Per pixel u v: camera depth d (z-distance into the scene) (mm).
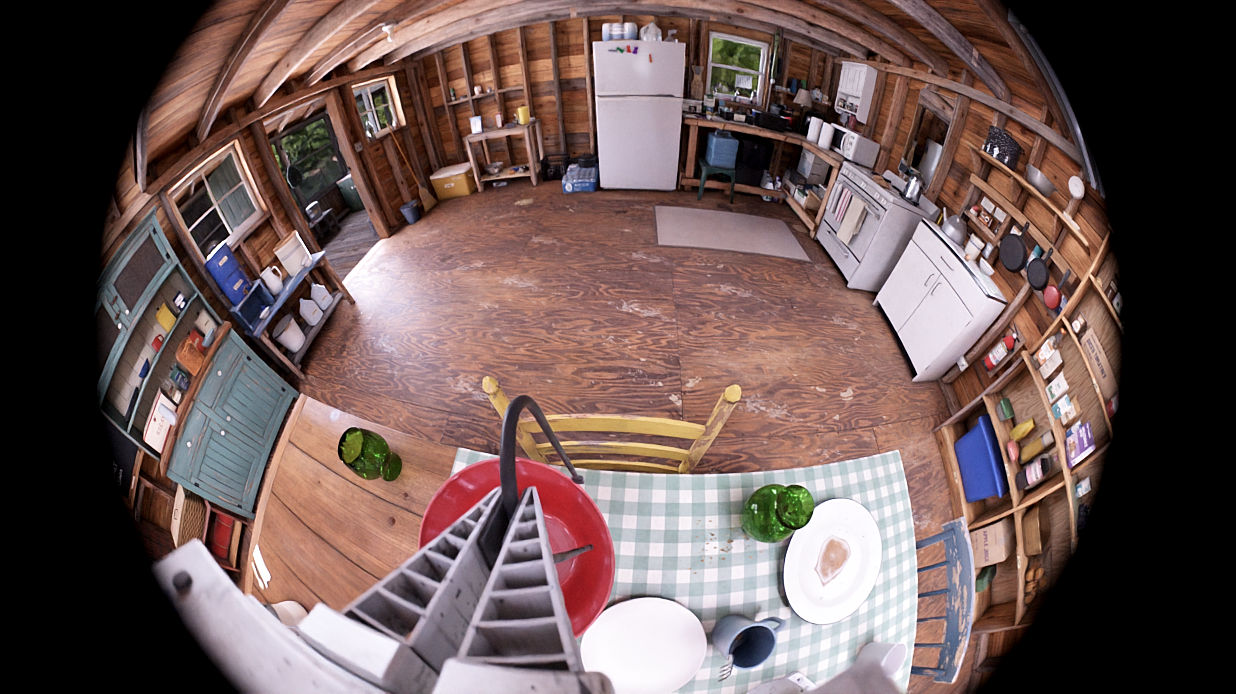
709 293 1895
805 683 159
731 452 1200
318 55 749
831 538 354
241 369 846
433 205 3243
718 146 2445
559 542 410
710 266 2091
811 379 1413
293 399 1351
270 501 340
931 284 1118
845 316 1722
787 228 2529
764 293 1888
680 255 2187
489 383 387
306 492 397
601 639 290
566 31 2209
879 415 1198
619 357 1581
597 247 2285
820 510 386
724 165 2597
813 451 1144
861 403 1269
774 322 1707
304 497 387
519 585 54
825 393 1345
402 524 406
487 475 389
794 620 268
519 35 2139
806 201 2533
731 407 383
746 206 2831
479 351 1636
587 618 245
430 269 2247
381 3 613
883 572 268
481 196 3256
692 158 2741
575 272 2080
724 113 2363
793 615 275
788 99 2478
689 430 469
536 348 1640
